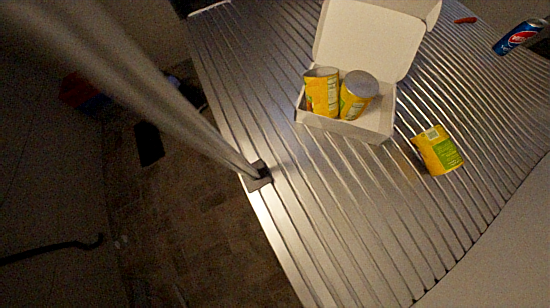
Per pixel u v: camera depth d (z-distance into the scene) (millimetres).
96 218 1058
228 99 445
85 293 735
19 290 594
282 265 299
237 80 469
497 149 363
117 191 1256
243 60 498
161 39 1469
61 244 724
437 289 248
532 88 433
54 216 776
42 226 710
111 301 826
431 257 284
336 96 342
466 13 605
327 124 370
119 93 65
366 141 378
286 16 577
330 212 332
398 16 298
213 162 1330
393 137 387
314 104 350
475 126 388
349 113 374
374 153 374
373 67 364
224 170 1302
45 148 875
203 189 1251
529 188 291
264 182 348
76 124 1204
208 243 1106
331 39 361
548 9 850
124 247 1083
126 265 1030
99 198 1172
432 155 312
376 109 415
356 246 305
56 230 755
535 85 438
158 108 89
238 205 1200
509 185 321
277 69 478
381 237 308
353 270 289
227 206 1200
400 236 306
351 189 347
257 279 1013
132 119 1526
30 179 746
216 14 606
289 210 348
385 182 349
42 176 801
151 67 77
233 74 494
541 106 404
